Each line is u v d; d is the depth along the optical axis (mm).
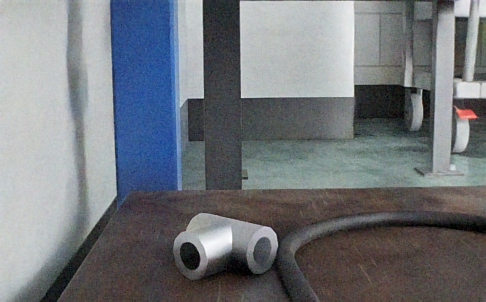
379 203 488
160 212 469
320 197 509
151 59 523
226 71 710
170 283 330
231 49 706
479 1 1589
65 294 315
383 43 2532
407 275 337
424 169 1519
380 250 379
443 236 403
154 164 537
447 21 1436
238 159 725
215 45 705
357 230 420
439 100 1464
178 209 477
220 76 711
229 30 703
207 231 335
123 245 393
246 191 533
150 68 524
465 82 1661
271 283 329
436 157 1485
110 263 361
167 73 525
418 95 2163
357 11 2510
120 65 524
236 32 703
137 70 525
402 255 369
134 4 516
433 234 408
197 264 341
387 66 2546
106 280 335
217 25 702
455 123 1725
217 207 482
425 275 336
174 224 438
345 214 459
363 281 330
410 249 379
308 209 474
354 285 325
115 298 311
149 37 521
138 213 467
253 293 316
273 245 347
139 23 519
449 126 1474
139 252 380
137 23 519
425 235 406
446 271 341
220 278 337
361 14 2512
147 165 537
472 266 348
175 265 357
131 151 535
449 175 1466
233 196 516
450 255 367
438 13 1433
